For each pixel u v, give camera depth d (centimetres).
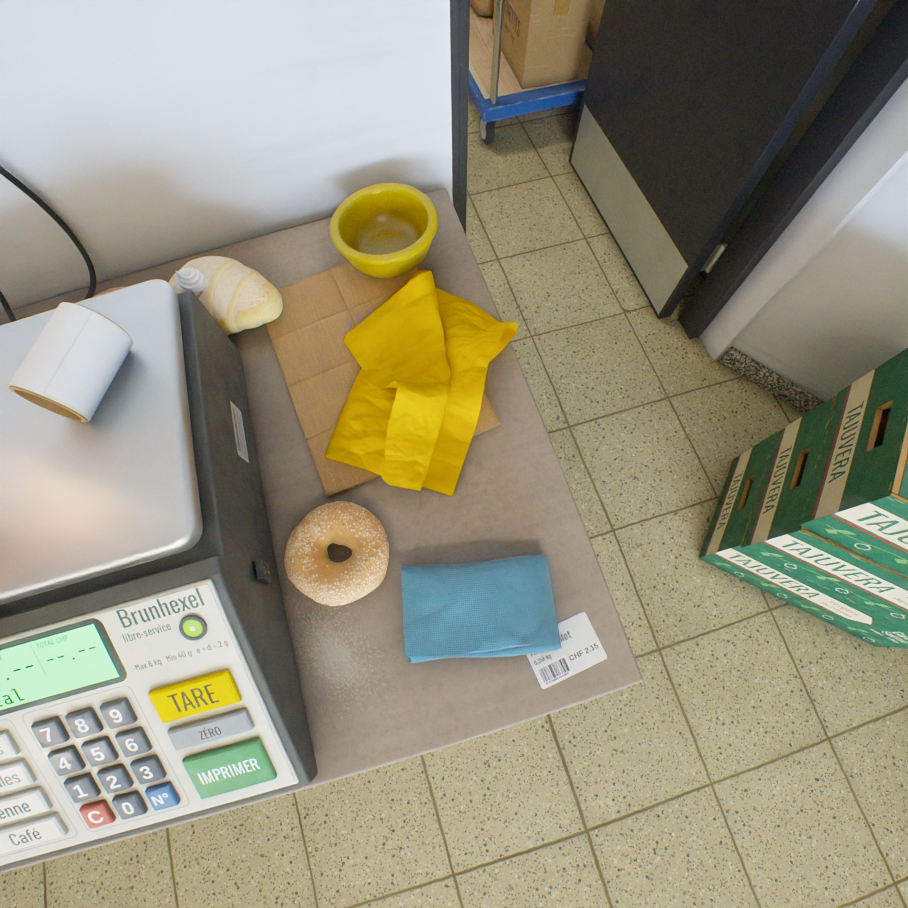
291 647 36.1
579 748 102.1
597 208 150.2
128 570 29.0
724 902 91.4
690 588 112.4
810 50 71.1
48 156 39.1
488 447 42.7
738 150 90.8
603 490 121.1
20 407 30.9
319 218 54.1
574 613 37.8
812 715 102.0
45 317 33.3
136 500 28.4
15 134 36.8
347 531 38.2
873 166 75.9
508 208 153.3
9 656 27.0
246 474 37.6
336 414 43.8
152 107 38.3
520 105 147.9
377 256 44.1
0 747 27.7
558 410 128.8
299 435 43.7
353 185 51.3
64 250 47.6
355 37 38.1
